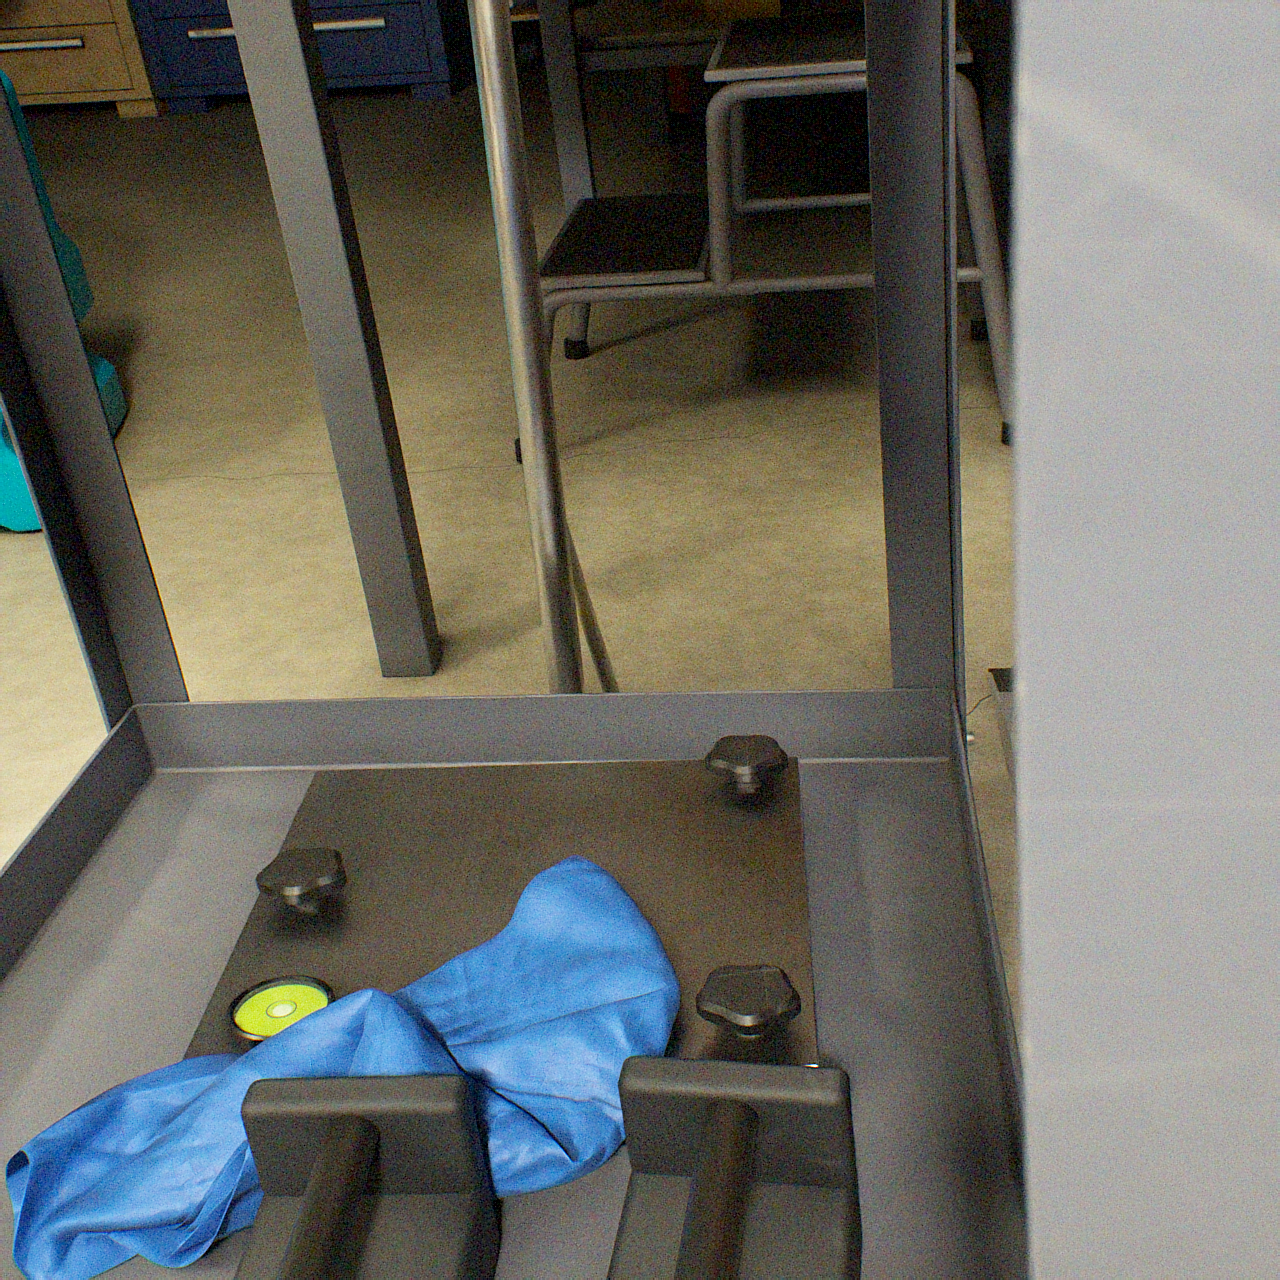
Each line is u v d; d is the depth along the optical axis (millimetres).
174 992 821
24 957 858
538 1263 653
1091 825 183
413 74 4506
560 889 792
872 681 1305
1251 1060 197
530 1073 688
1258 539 164
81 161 4020
